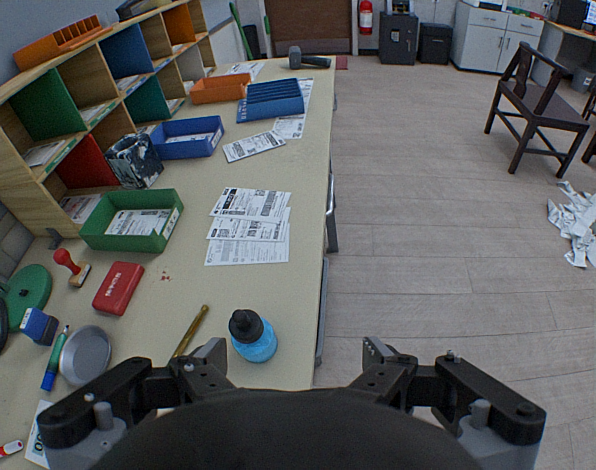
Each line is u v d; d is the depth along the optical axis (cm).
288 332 36.6
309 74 91.6
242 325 29.2
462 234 138.1
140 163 54.7
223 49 151.7
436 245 135.4
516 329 104.0
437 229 141.5
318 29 310.2
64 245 50.1
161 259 45.8
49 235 51.2
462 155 179.6
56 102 42.5
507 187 157.6
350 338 110.9
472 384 8.3
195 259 45.2
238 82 88.4
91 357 34.8
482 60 265.6
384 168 174.8
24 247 50.6
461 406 8.4
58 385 32.1
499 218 142.7
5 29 36.6
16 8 37.2
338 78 274.1
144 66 65.0
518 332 103.0
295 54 91.1
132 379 8.9
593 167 166.9
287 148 62.6
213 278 42.7
